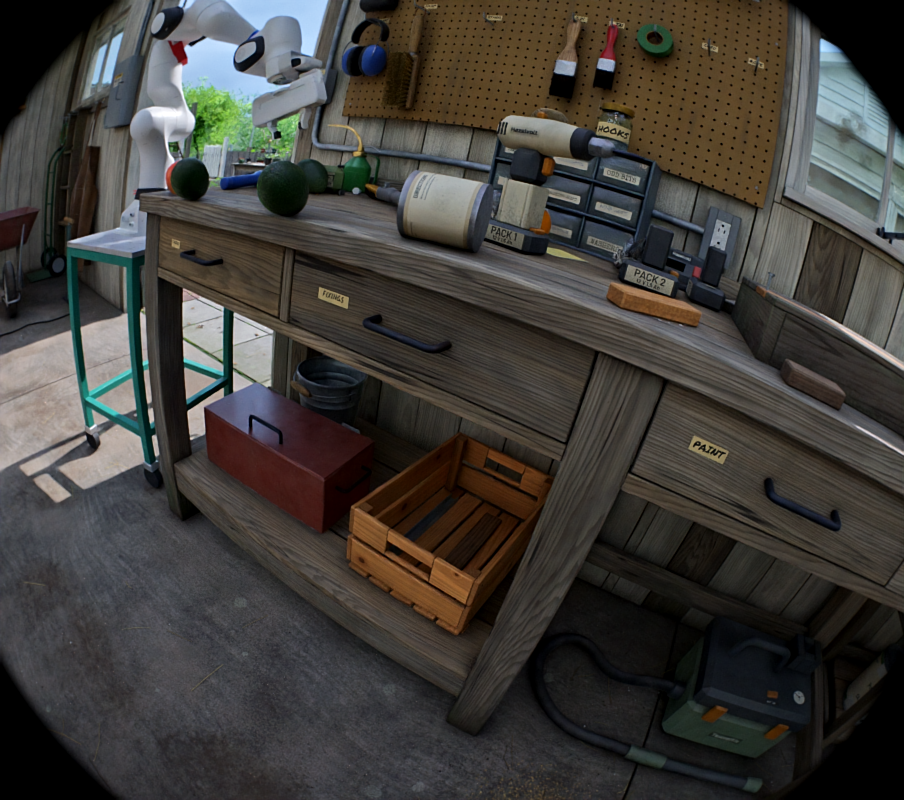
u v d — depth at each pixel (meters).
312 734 0.741
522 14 0.841
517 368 0.513
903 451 0.304
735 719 0.708
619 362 0.453
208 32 0.782
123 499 1.152
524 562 0.590
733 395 0.386
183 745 0.612
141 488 1.218
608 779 0.719
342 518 1.064
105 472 1.219
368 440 1.084
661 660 1.042
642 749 0.760
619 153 0.522
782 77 0.612
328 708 0.808
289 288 0.648
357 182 1.121
